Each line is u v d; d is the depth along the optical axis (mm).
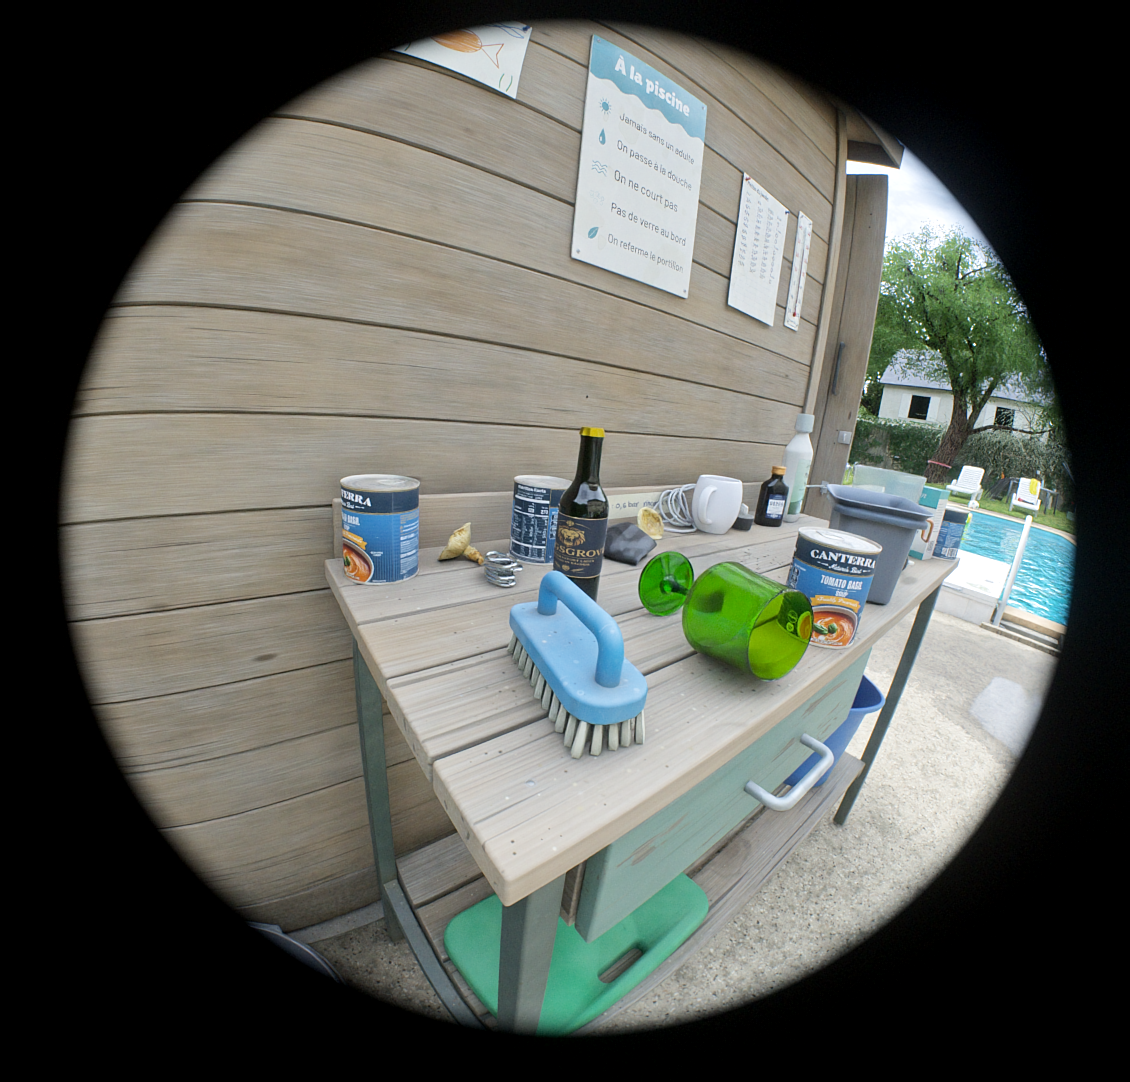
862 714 895
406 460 627
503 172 589
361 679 577
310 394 529
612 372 813
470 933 591
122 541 438
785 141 942
